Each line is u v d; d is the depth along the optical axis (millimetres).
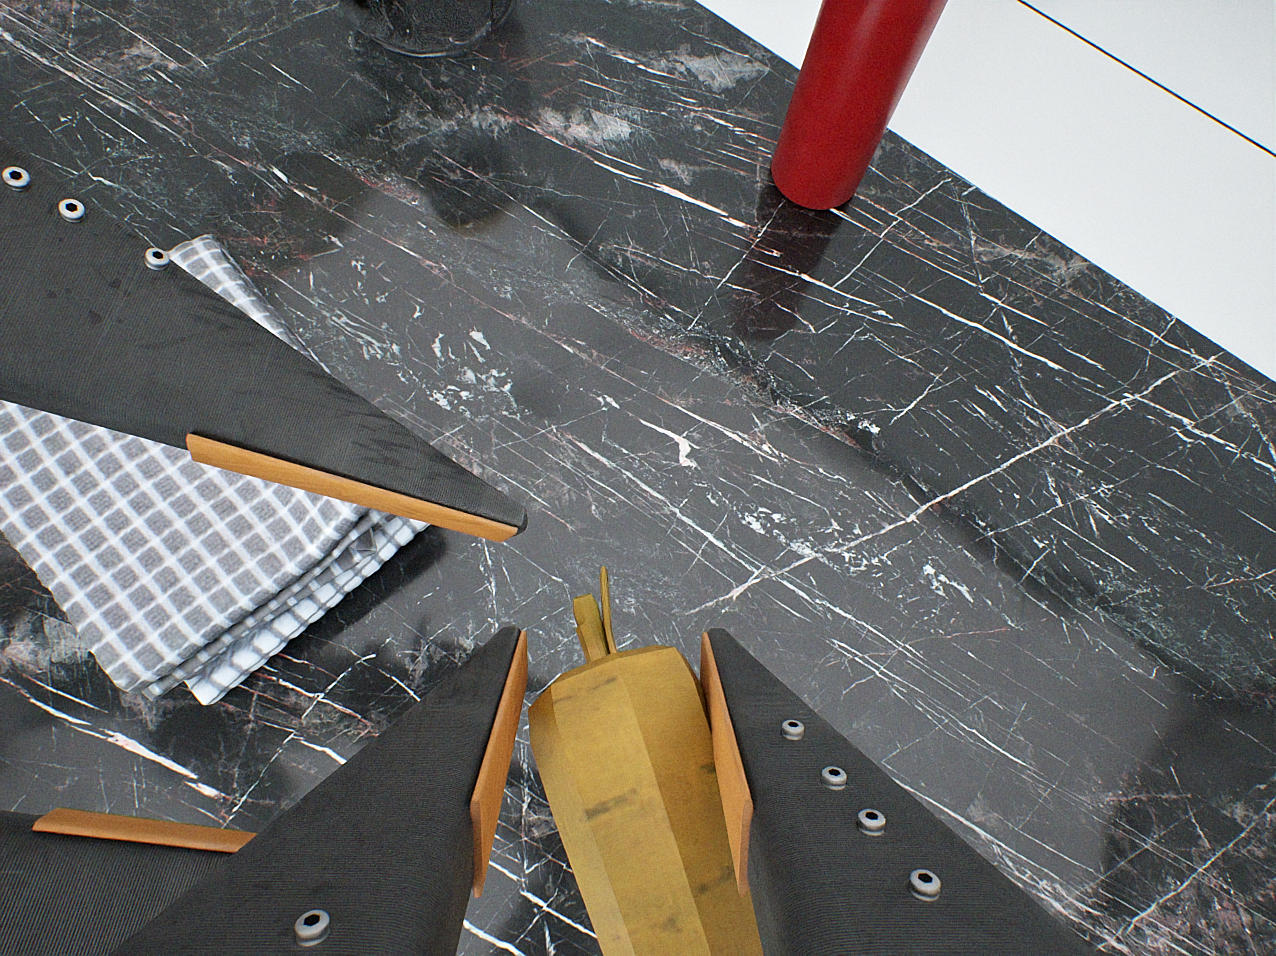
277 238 468
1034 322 481
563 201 488
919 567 428
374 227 474
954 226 499
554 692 138
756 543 427
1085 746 404
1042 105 535
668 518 429
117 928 107
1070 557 435
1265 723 413
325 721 386
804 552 427
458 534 419
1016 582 429
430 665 397
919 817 100
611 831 128
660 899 124
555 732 135
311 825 96
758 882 98
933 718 404
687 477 436
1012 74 542
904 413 457
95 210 126
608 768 131
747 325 468
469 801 104
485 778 108
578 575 416
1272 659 424
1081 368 473
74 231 123
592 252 478
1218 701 416
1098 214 510
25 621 392
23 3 509
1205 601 432
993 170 516
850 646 413
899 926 82
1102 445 458
